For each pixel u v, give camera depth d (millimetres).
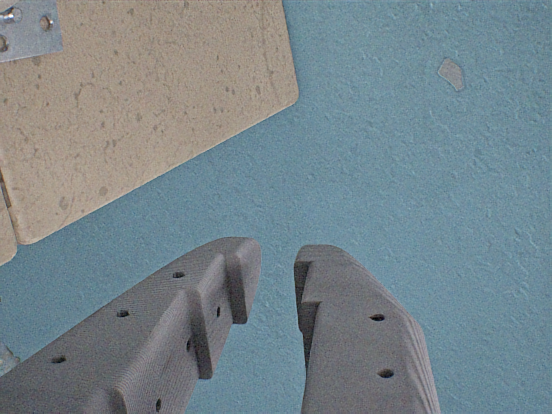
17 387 91
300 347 735
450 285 635
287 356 747
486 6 548
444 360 662
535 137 562
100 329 100
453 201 609
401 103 604
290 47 625
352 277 106
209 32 547
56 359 96
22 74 427
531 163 569
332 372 90
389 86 604
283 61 616
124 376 92
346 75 619
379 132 621
